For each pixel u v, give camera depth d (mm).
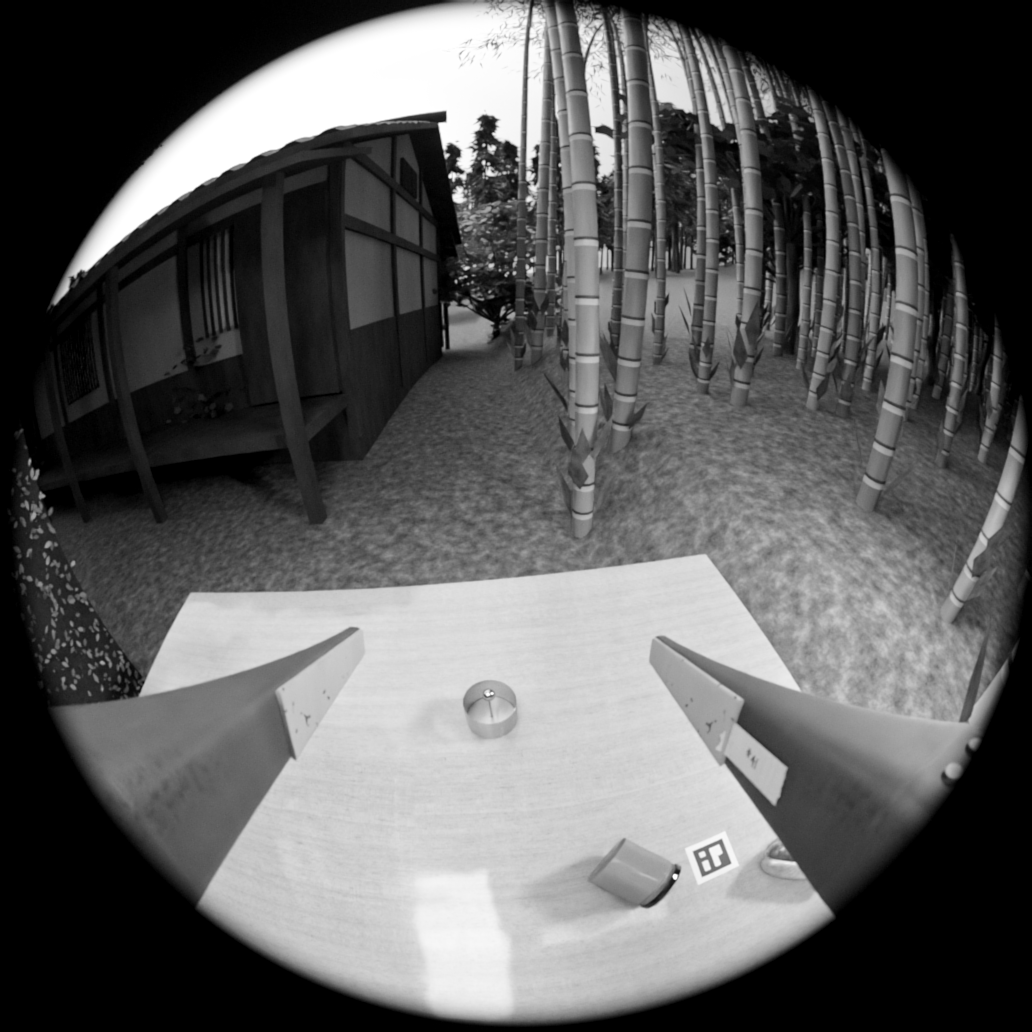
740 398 2690
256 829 334
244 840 310
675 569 862
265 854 302
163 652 577
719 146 2903
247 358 2731
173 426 2925
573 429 2788
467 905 299
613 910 286
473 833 396
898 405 1160
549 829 402
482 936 258
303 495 2400
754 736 55
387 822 398
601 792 447
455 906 297
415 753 501
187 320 2475
